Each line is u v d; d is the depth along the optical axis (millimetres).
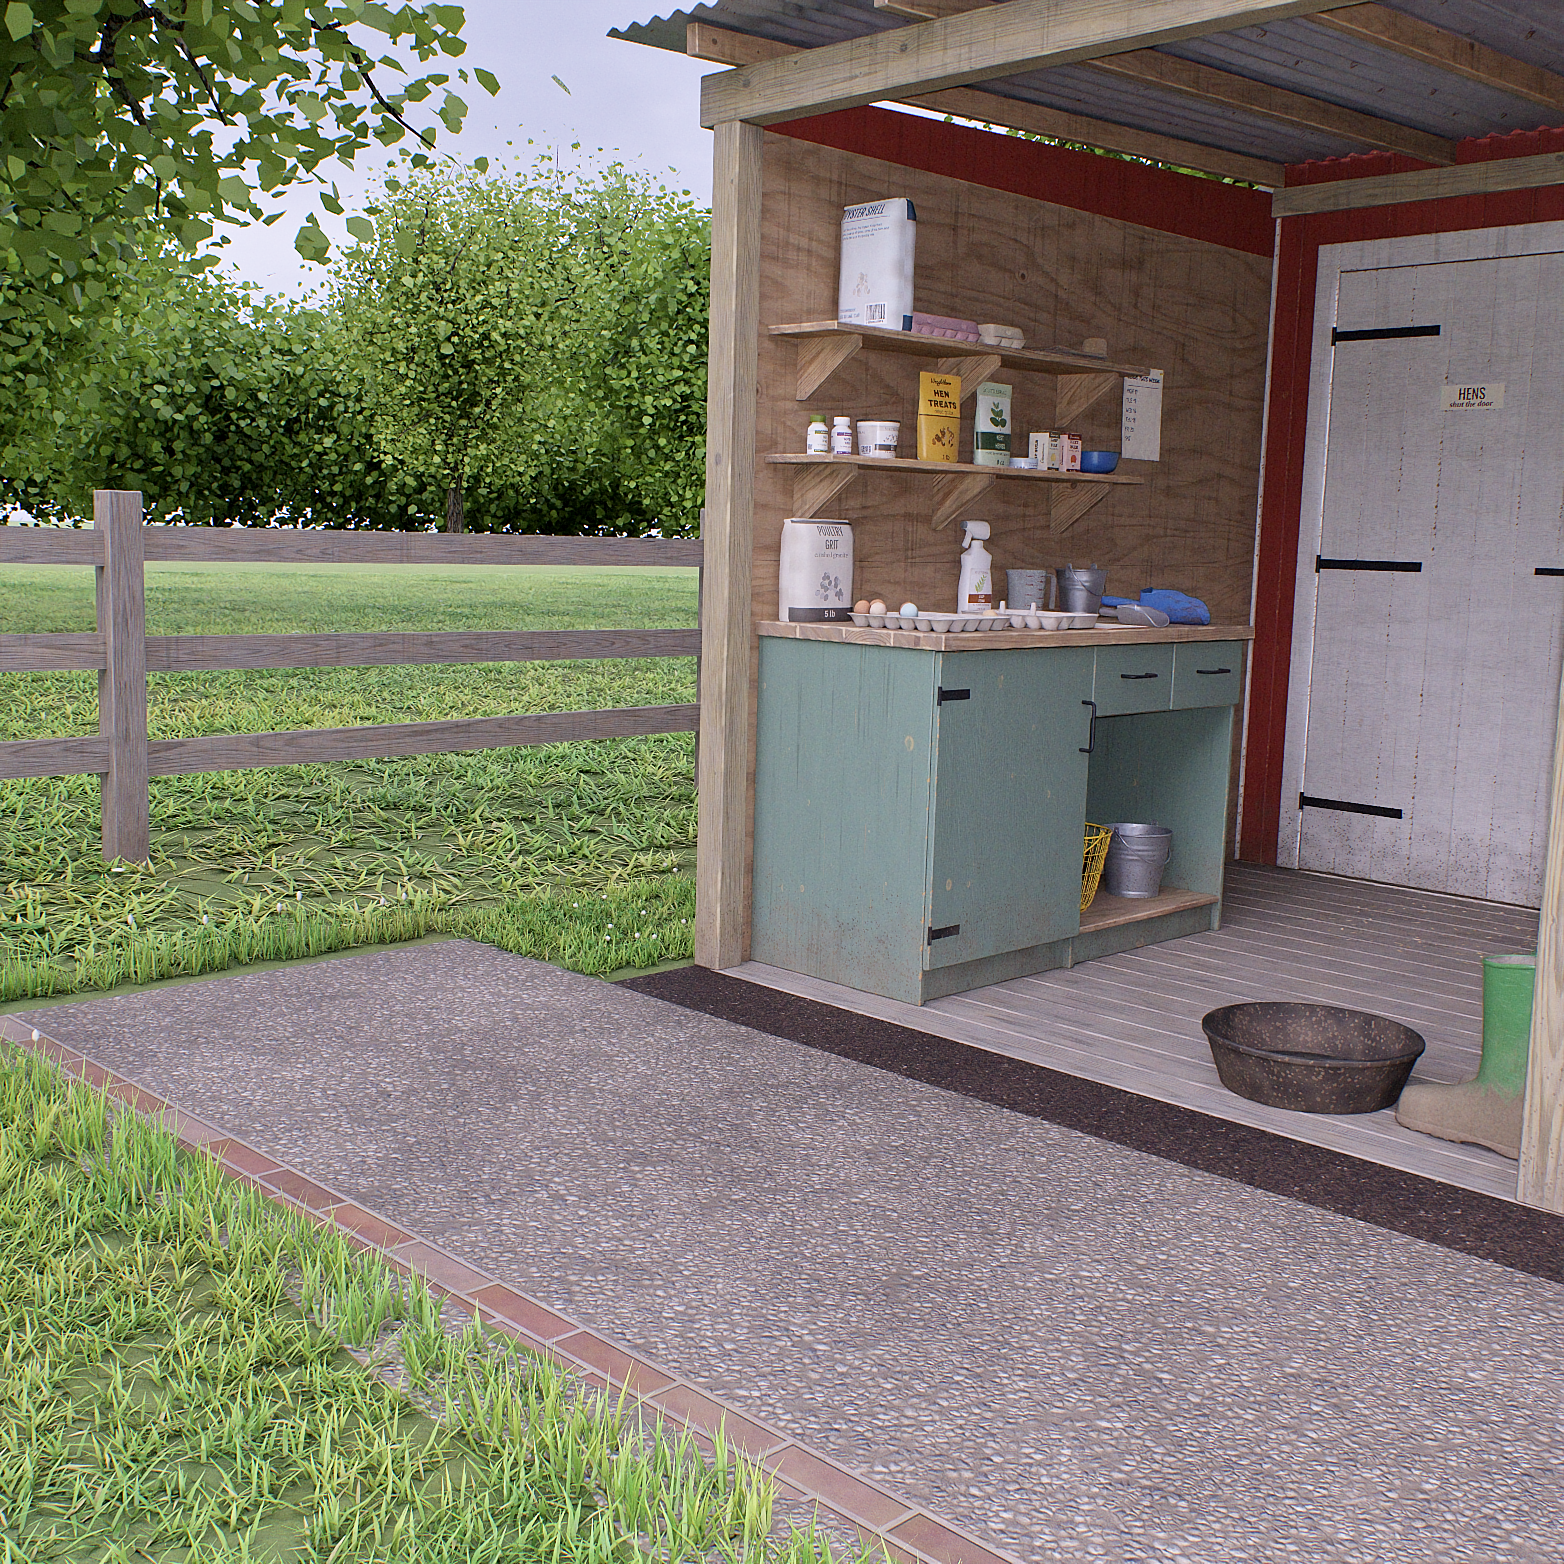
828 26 4100
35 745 5317
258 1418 2124
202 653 5659
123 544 5397
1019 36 3544
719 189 4195
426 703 10741
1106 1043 3871
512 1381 2269
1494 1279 2680
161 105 14727
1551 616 5336
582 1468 2003
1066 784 4399
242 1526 1924
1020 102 4814
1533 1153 2969
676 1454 2004
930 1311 2512
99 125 17019
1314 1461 2129
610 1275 2602
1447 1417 2247
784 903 4423
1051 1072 3662
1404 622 5669
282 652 5857
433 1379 2266
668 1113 3334
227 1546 1876
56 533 5286
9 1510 1931
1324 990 4393
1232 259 5723
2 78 16509
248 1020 3871
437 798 6827
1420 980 4523
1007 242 4919
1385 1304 2580
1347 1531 1979
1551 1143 2946
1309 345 5852
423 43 18827
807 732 4319
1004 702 4183
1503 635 5444
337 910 4542
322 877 5397
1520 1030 3163
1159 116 5071
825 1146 3178
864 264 4352
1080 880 4491
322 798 6875
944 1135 3255
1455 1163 3173
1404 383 5609
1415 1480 2092
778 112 4055
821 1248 2723
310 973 4289
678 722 7135
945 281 4756
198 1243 2595
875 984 4220
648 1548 1906
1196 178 5527
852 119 4438
